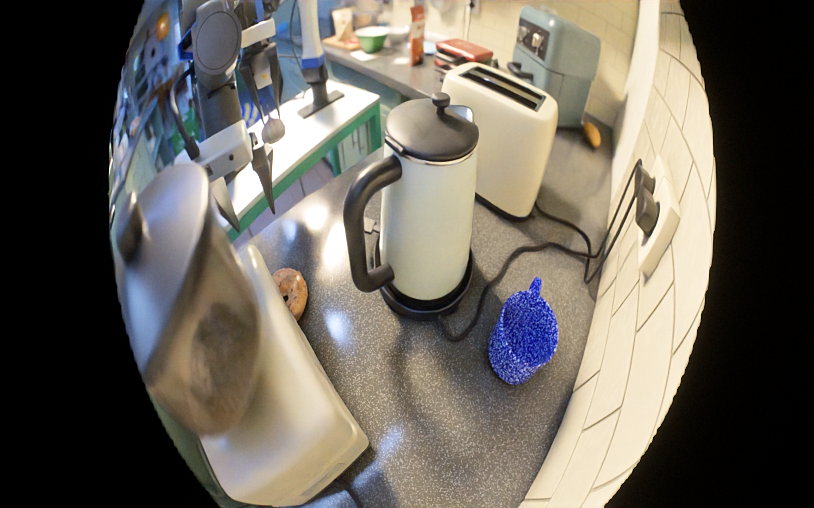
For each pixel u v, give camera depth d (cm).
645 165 30.3
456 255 31.9
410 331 34.6
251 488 7.5
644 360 11.9
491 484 20.2
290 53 185.1
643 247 19.1
